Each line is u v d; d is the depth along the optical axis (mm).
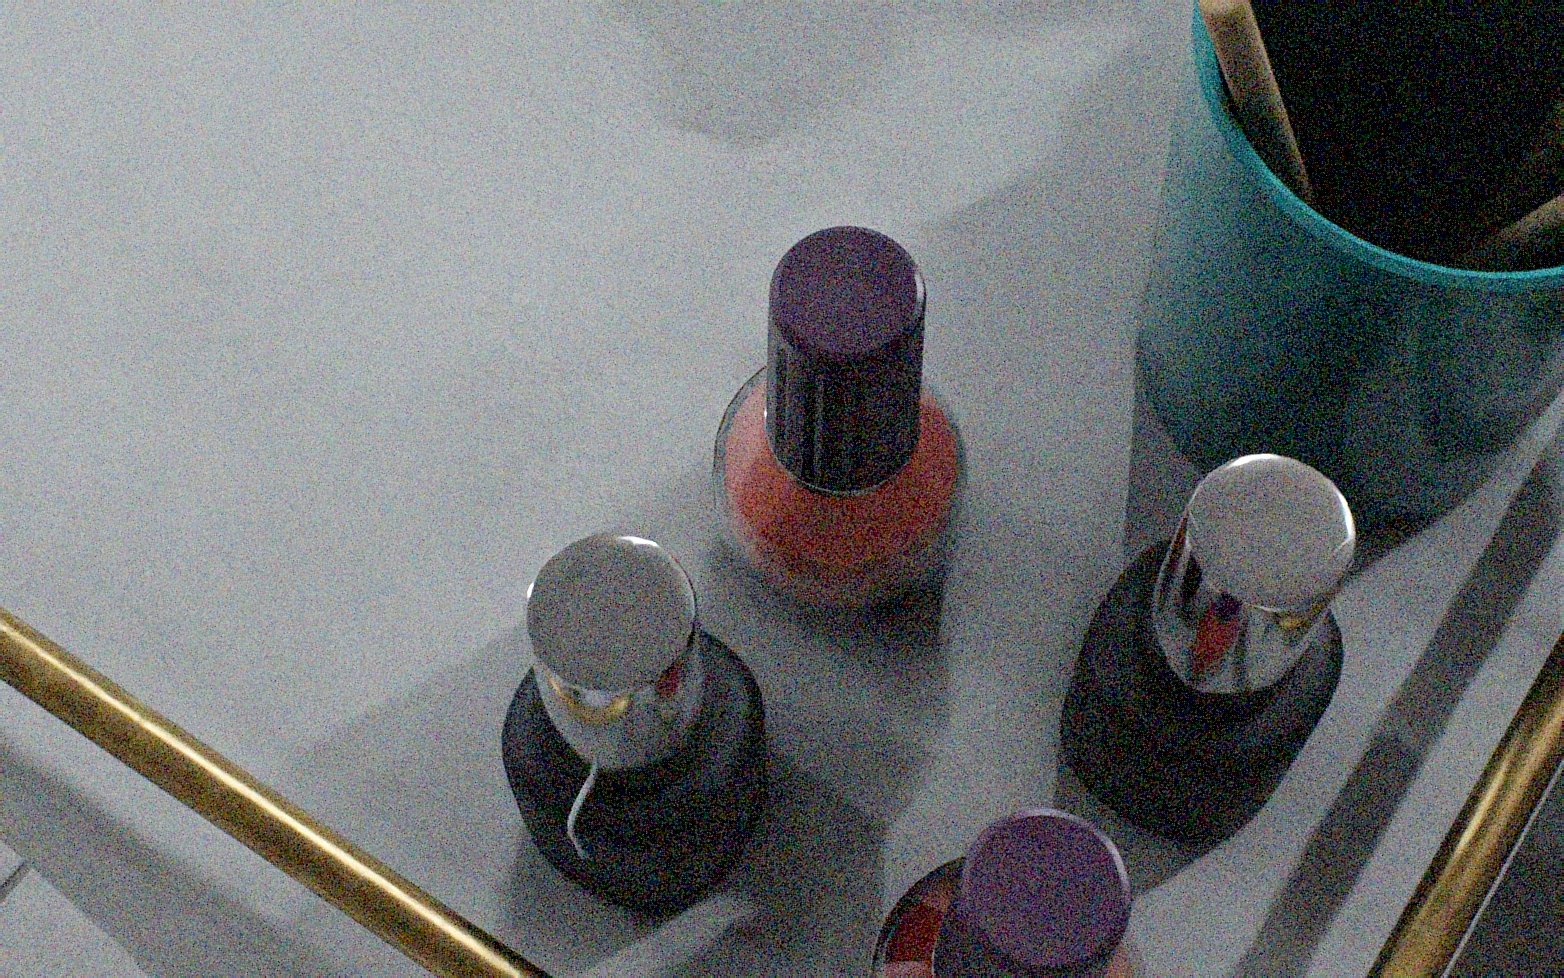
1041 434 374
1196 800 329
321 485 371
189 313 383
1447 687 358
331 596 364
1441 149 371
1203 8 271
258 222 389
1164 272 343
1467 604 363
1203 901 346
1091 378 378
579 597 283
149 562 367
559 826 318
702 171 392
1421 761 354
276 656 361
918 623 362
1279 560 284
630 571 284
